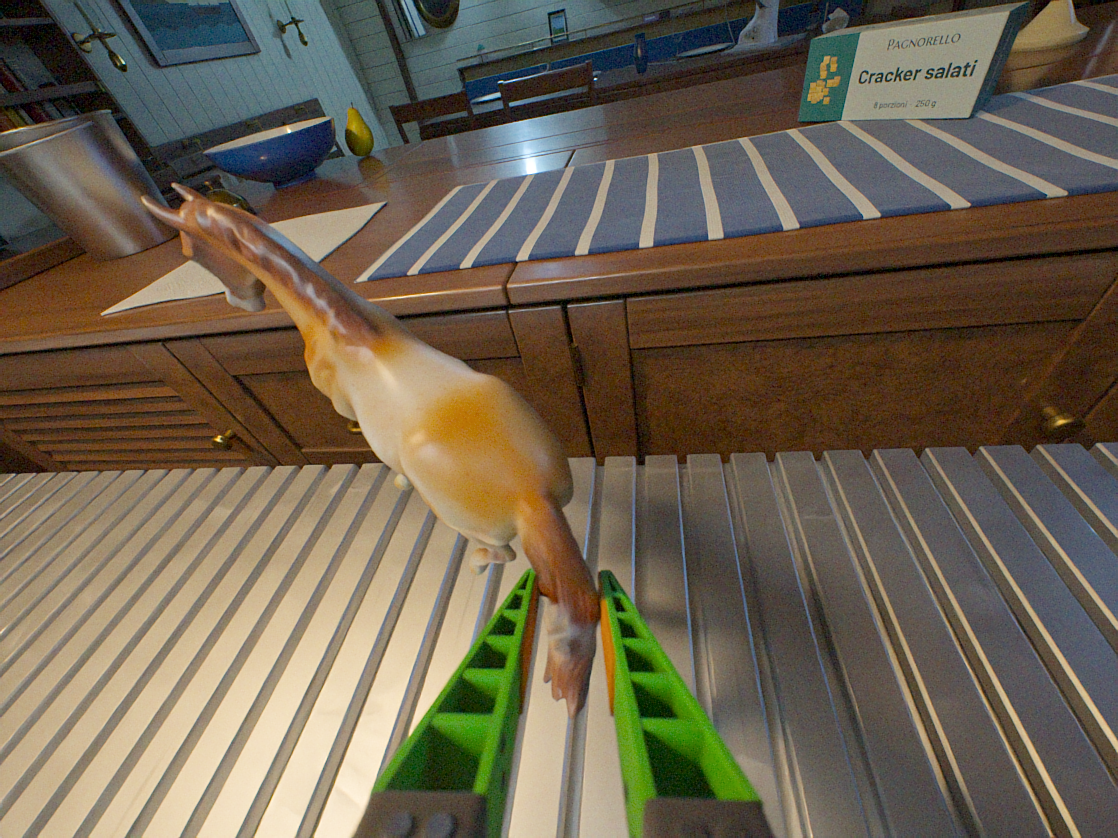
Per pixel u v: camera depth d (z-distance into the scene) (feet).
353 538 1.159
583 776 0.686
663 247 1.243
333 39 10.935
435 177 2.507
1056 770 0.596
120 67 6.236
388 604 0.965
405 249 1.624
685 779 0.276
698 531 0.956
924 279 1.091
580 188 1.796
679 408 1.548
